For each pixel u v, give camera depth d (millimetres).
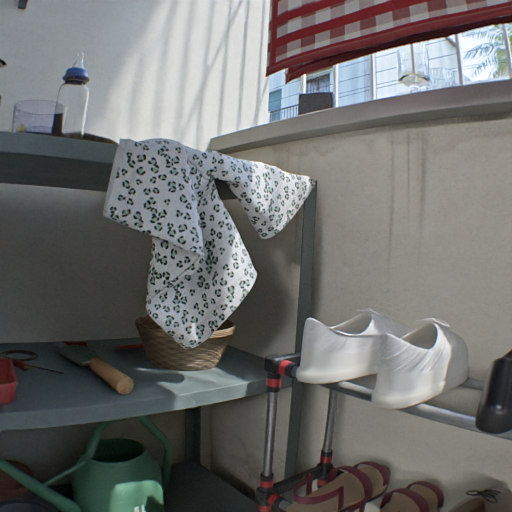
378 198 804
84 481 706
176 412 1135
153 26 1022
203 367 800
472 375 638
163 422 1108
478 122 640
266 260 1046
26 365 656
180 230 600
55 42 859
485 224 635
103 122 965
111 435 1008
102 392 626
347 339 555
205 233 685
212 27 1140
